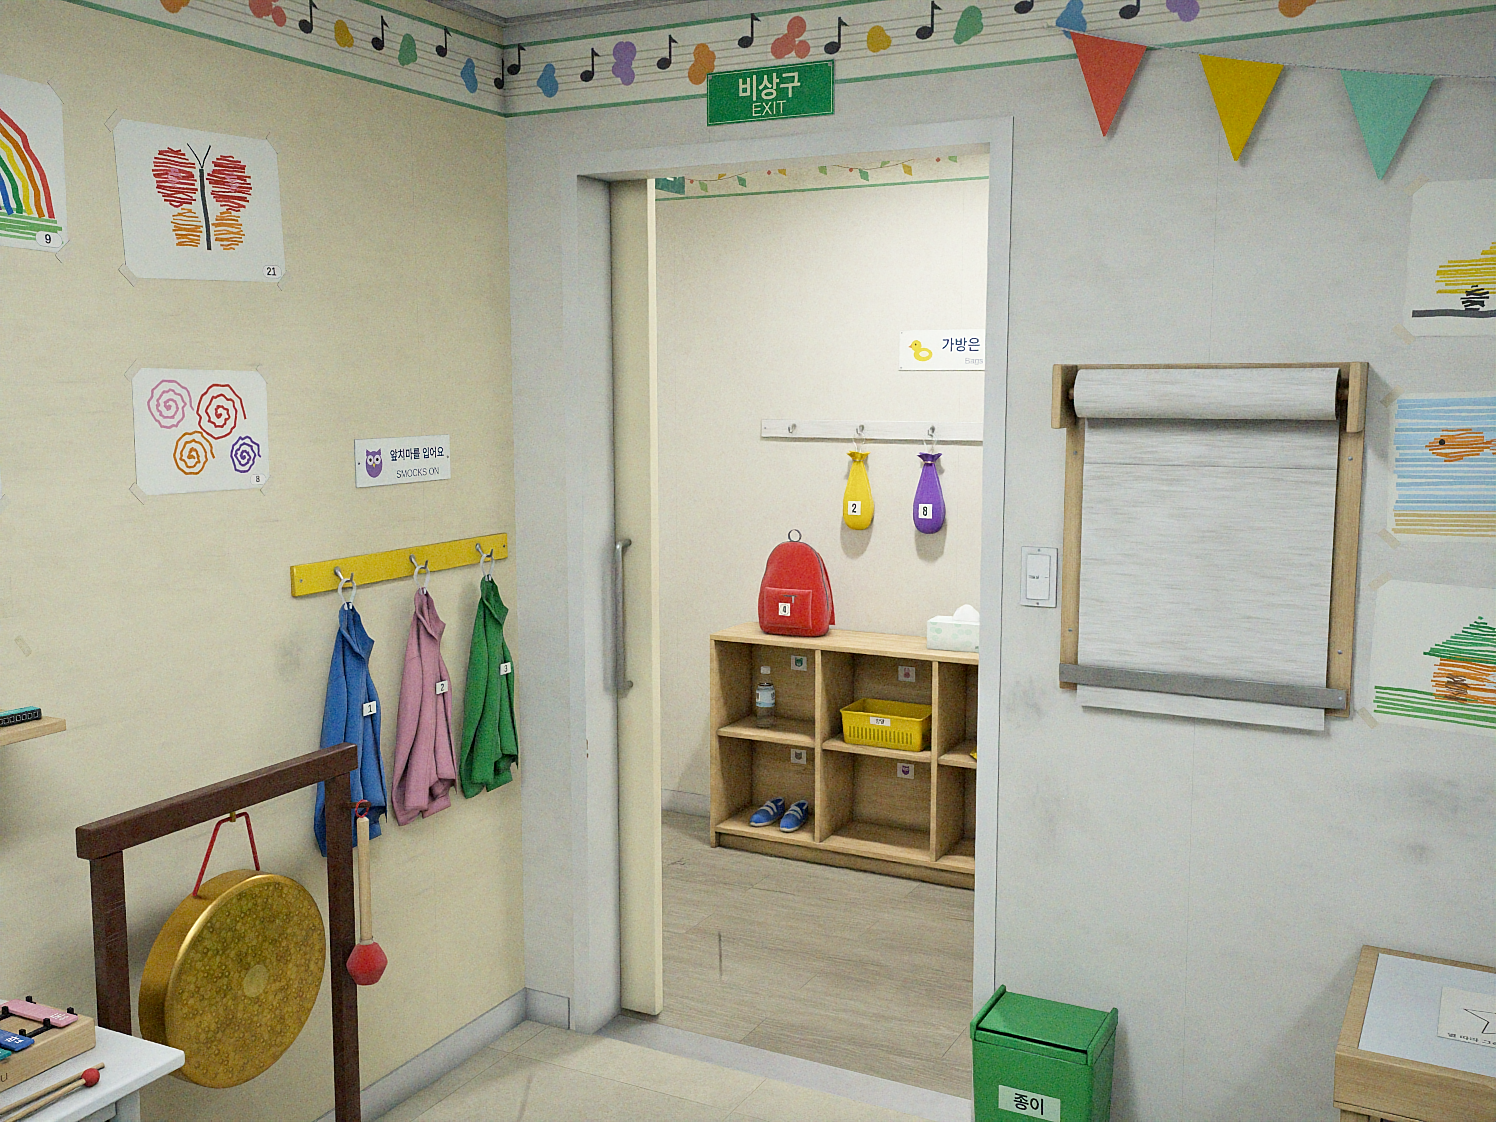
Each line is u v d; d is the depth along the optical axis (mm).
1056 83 2757
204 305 2612
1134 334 2743
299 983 2607
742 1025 3581
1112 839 2876
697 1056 3421
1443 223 2485
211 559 2658
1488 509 2502
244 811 2765
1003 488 2887
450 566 3240
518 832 3554
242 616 2731
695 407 5089
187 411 2590
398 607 3116
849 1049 3455
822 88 2973
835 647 4610
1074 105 2746
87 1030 2126
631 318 3408
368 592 3030
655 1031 3550
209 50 2593
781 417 4937
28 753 2354
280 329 2774
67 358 2374
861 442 4811
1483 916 2583
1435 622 2561
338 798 2696
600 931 3542
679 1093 3247
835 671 4754
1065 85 2750
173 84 2529
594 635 3440
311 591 2866
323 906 2970
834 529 4894
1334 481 2582
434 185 3142
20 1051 2036
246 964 2490
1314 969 2726
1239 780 2749
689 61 3110
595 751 3474
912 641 4684
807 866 4729
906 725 4577
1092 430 2773
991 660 2941
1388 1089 2220
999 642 2929
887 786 4887
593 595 3426
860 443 4813
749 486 5026
